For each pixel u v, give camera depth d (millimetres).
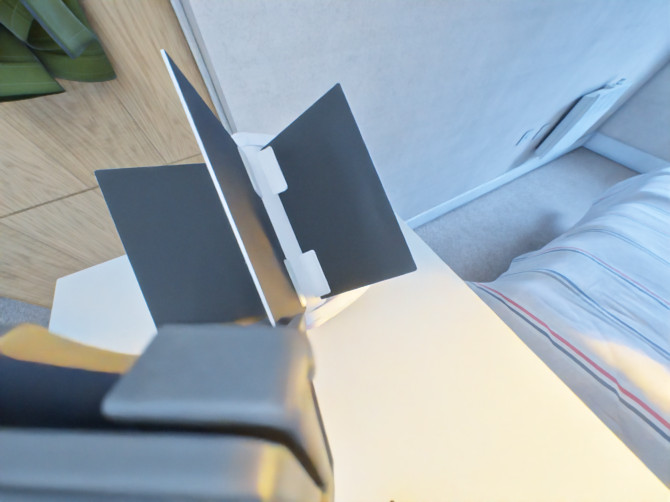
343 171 189
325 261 213
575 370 582
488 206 1714
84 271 458
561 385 355
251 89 453
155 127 587
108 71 444
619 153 2054
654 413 493
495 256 1444
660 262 697
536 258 844
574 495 284
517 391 349
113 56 464
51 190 553
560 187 1862
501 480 291
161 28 476
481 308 427
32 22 350
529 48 784
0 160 472
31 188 529
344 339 389
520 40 732
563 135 1434
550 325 623
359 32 474
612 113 1984
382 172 896
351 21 452
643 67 1504
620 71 1355
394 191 1061
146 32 468
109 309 413
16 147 472
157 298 168
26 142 476
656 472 511
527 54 802
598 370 552
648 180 1056
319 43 452
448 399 341
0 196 509
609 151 2102
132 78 502
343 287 209
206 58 446
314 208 208
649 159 1922
